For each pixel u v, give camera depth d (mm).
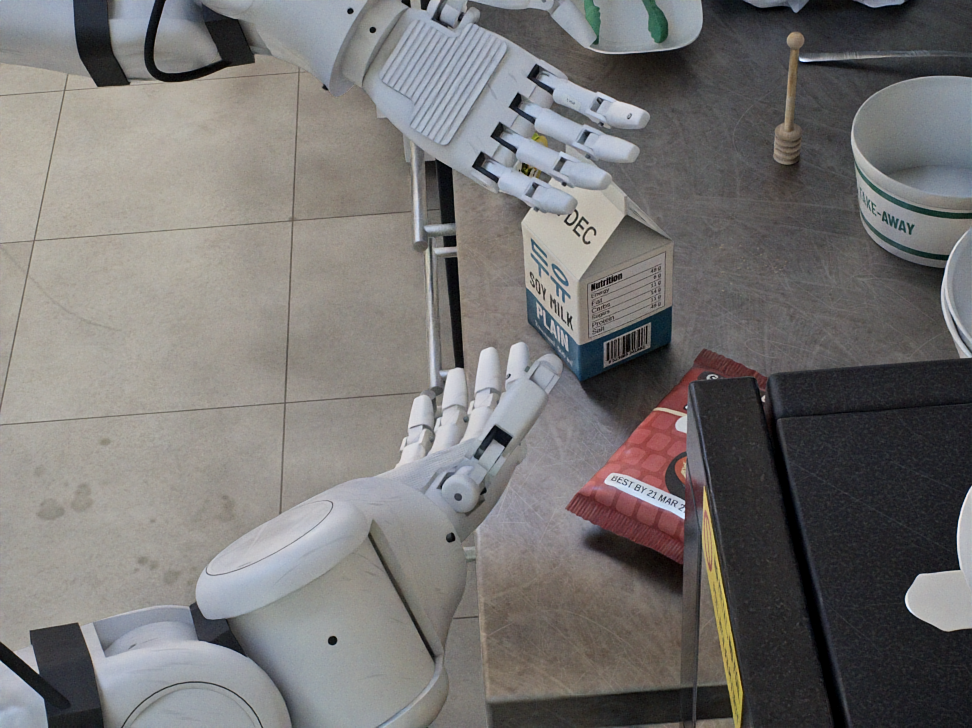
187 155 2940
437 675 760
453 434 950
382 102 1050
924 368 787
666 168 1379
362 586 738
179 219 2821
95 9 1030
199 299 2682
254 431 2478
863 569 709
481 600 1088
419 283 2681
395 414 2486
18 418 2522
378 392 2519
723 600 718
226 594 726
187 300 2682
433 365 1615
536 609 1080
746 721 678
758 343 1235
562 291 1182
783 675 677
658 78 1465
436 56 1043
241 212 2825
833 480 743
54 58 1055
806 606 700
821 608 697
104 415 2516
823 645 696
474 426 939
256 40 1087
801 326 1245
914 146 1351
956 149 1351
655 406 1197
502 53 1041
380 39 1040
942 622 631
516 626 1072
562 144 1408
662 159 1388
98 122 3019
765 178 1364
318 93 3045
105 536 2355
